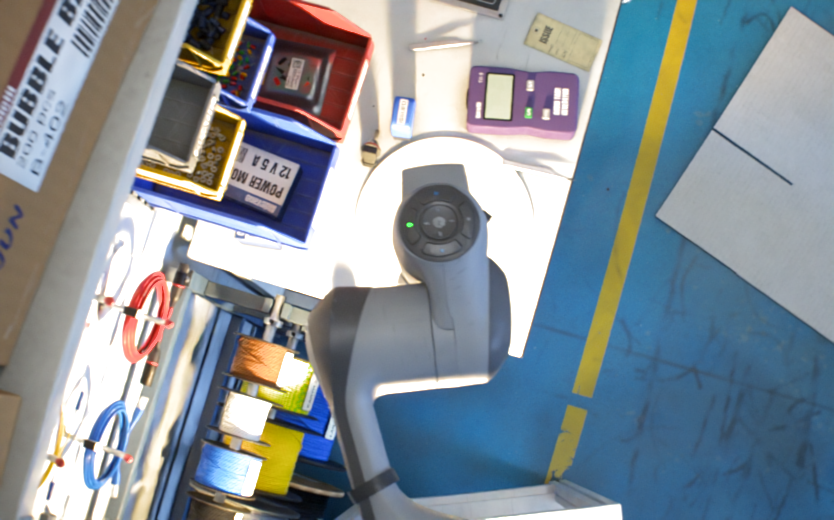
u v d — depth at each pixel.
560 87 1.791
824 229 2.685
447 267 0.979
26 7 0.485
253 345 1.811
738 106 2.735
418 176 1.143
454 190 0.996
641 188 2.721
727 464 2.618
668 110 2.747
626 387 2.653
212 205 1.610
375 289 1.035
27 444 0.603
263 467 2.011
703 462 2.621
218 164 1.372
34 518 1.466
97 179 0.624
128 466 1.745
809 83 2.739
